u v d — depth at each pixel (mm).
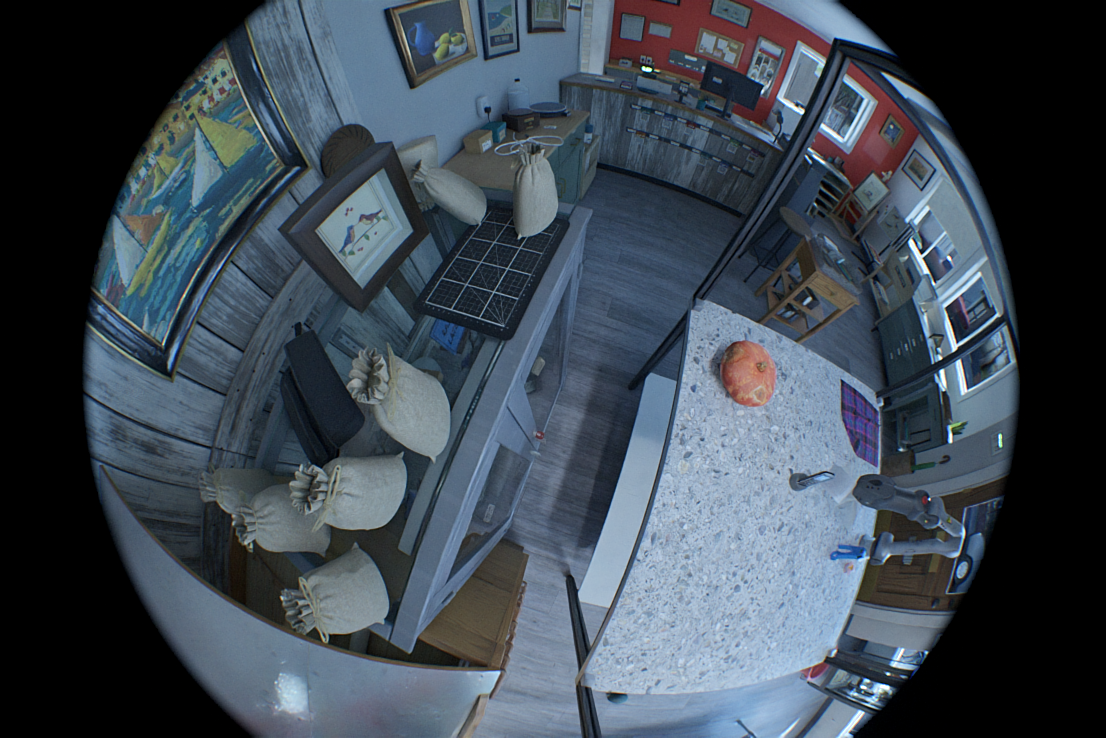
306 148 394
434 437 287
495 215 472
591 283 1790
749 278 1862
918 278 970
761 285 1708
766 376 572
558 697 882
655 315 1708
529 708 840
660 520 556
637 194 2183
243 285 404
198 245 217
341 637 355
